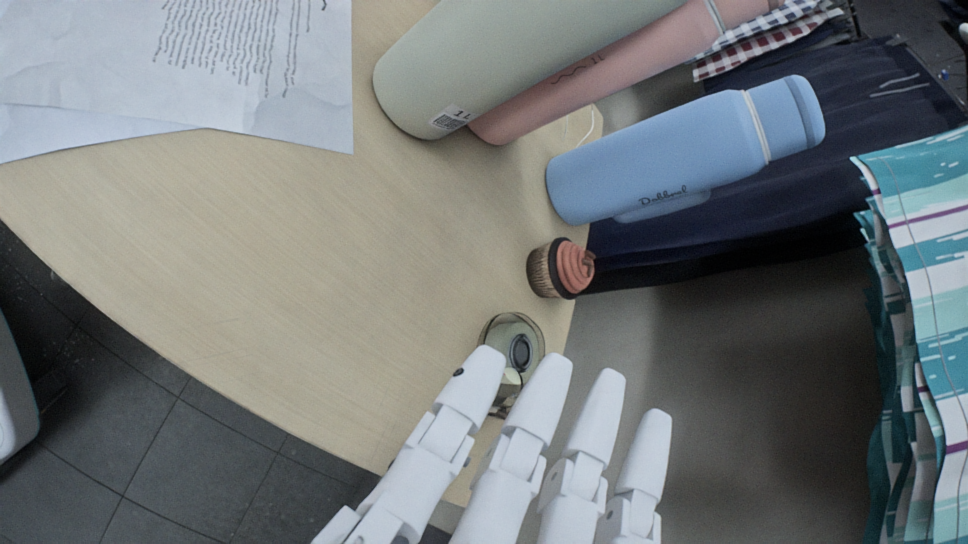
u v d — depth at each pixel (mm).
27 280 617
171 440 750
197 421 801
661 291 731
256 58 251
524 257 391
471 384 96
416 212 314
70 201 164
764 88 249
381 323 272
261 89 249
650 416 99
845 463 254
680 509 426
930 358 95
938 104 167
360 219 280
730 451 425
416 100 284
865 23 473
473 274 339
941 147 121
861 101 307
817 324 410
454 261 328
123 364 727
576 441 93
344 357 249
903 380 121
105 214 176
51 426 580
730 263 516
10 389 363
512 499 73
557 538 67
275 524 836
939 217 113
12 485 470
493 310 346
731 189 471
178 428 768
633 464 88
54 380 531
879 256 200
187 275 200
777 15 525
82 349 673
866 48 311
